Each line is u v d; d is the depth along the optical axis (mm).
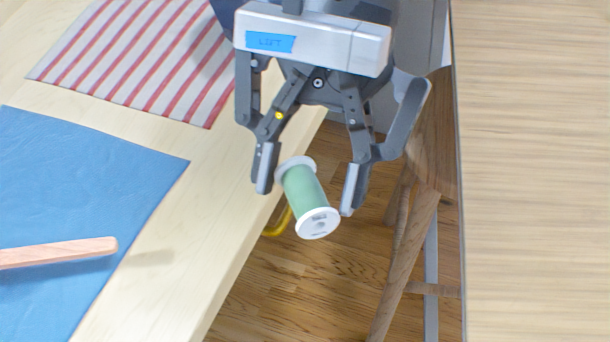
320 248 1548
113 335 584
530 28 1013
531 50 983
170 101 754
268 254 1543
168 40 819
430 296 1309
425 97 528
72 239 646
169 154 707
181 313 596
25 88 780
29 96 771
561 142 873
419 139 1114
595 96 923
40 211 668
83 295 608
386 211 1543
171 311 598
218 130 727
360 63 452
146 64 794
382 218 1579
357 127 525
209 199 672
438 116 1146
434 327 1269
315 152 1721
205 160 702
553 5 1047
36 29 846
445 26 1409
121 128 734
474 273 760
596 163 850
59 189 684
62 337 582
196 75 779
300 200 539
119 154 710
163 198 674
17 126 741
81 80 781
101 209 667
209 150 710
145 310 599
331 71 529
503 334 713
